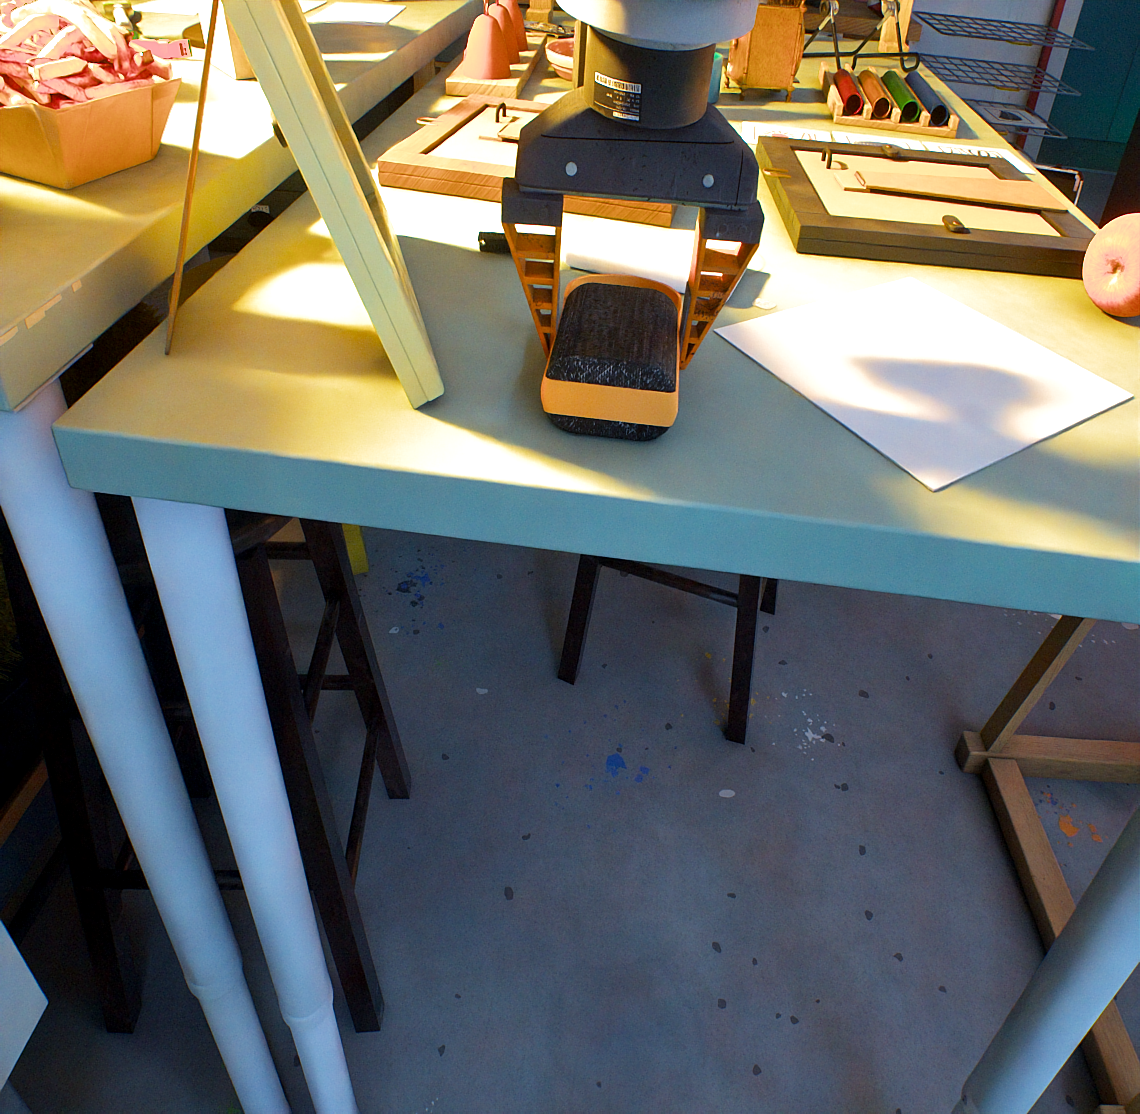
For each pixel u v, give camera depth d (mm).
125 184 566
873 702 1480
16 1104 721
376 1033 1028
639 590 1667
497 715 1413
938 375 519
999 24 2669
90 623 520
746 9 347
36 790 962
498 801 1288
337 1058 845
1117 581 400
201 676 538
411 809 1269
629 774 1339
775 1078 1014
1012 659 1578
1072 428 483
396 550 1716
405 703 1421
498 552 1730
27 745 989
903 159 832
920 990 1103
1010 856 1261
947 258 662
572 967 1104
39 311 425
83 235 495
